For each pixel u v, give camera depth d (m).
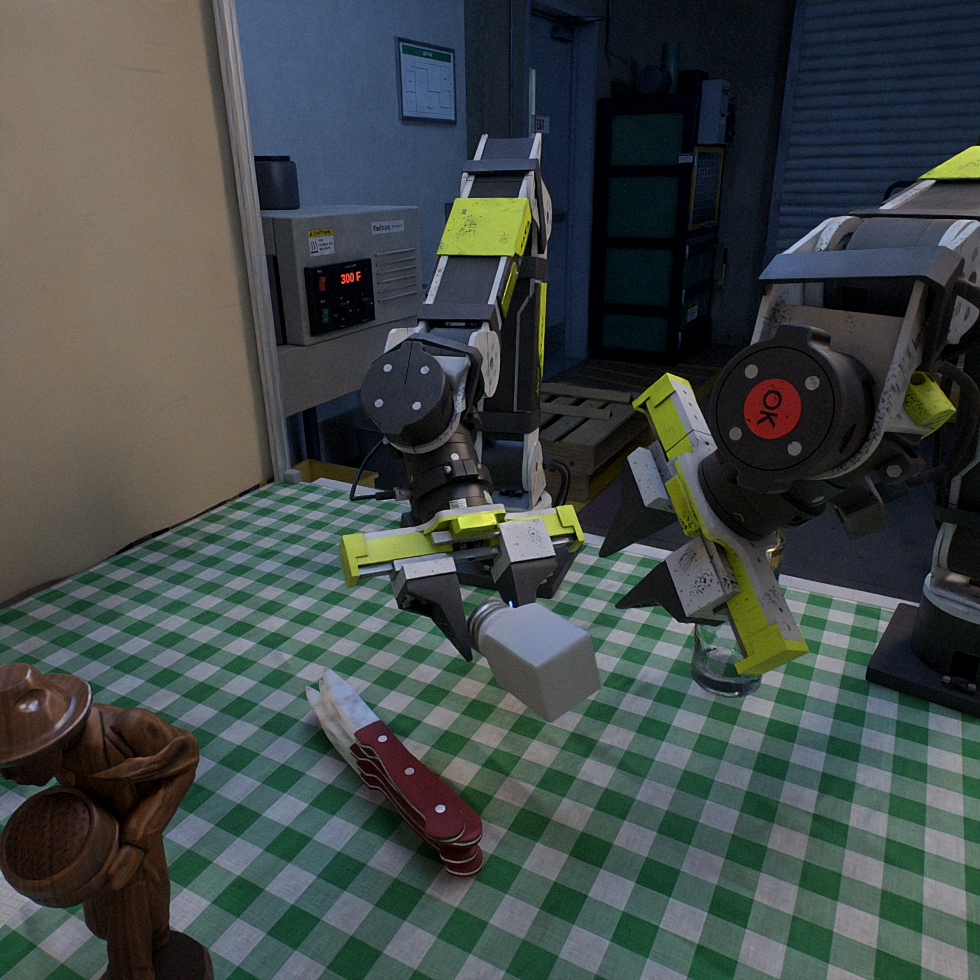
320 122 2.989
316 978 0.461
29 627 0.823
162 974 0.444
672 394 0.484
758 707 0.685
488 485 0.598
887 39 4.979
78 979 0.464
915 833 0.555
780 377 0.336
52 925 0.497
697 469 0.442
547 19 4.665
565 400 3.786
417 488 0.584
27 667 0.335
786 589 0.875
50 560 0.909
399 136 3.420
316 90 2.942
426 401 0.539
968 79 4.844
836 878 0.521
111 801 0.380
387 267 2.320
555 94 4.923
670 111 4.936
